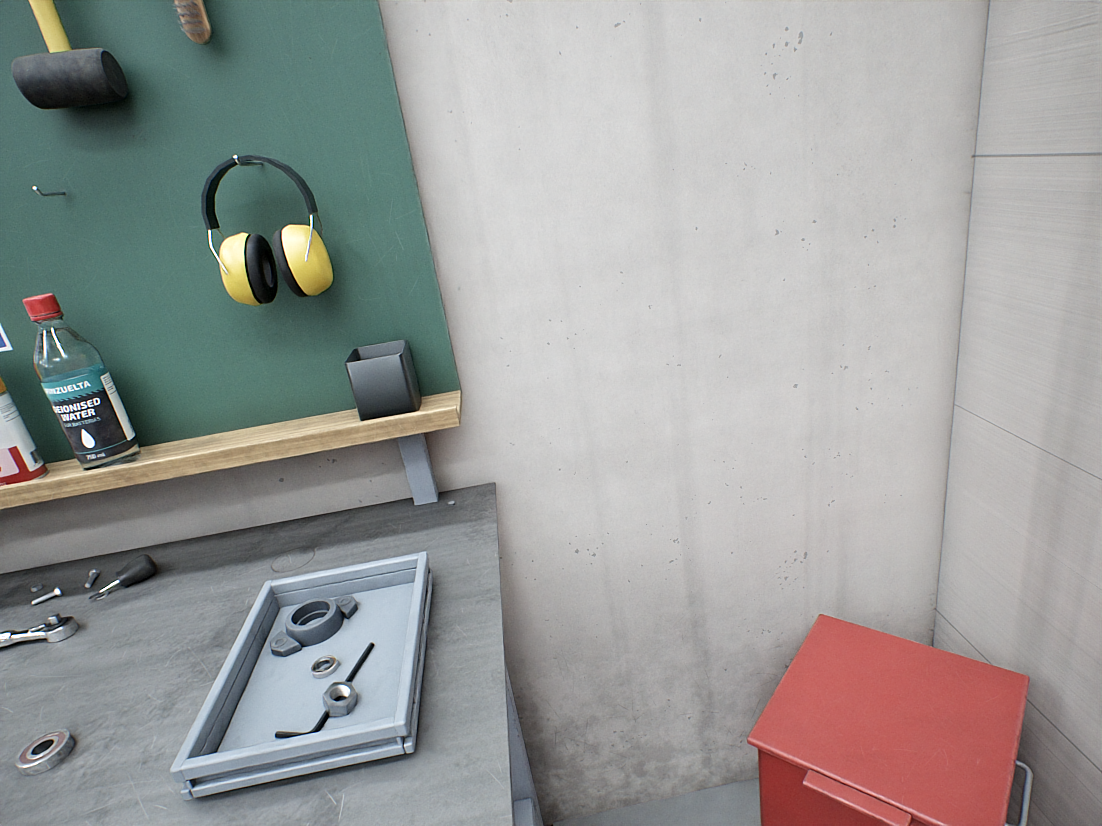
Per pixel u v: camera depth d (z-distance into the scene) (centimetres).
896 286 114.1
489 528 102.8
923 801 90.6
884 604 139.9
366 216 93.9
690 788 152.7
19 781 69.1
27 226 88.9
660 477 121.7
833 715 105.5
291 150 89.7
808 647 119.7
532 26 92.9
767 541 130.0
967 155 107.4
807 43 98.2
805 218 107.8
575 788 147.9
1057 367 98.4
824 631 122.8
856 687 109.9
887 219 109.6
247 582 98.2
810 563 133.4
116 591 101.0
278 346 98.9
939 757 96.2
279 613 87.4
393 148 91.2
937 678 109.2
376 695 71.1
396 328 100.2
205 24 80.9
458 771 62.3
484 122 96.6
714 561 130.1
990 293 109.3
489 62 93.8
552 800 148.4
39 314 86.2
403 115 94.9
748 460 122.8
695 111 99.7
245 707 72.1
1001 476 114.4
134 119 86.0
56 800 66.1
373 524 109.2
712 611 134.6
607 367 112.7
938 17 99.2
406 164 92.2
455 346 108.1
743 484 124.6
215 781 62.5
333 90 87.7
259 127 88.2
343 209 93.2
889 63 100.7
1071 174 90.4
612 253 105.9
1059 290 95.6
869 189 107.3
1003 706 102.6
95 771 68.7
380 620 83.1
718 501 125.2
